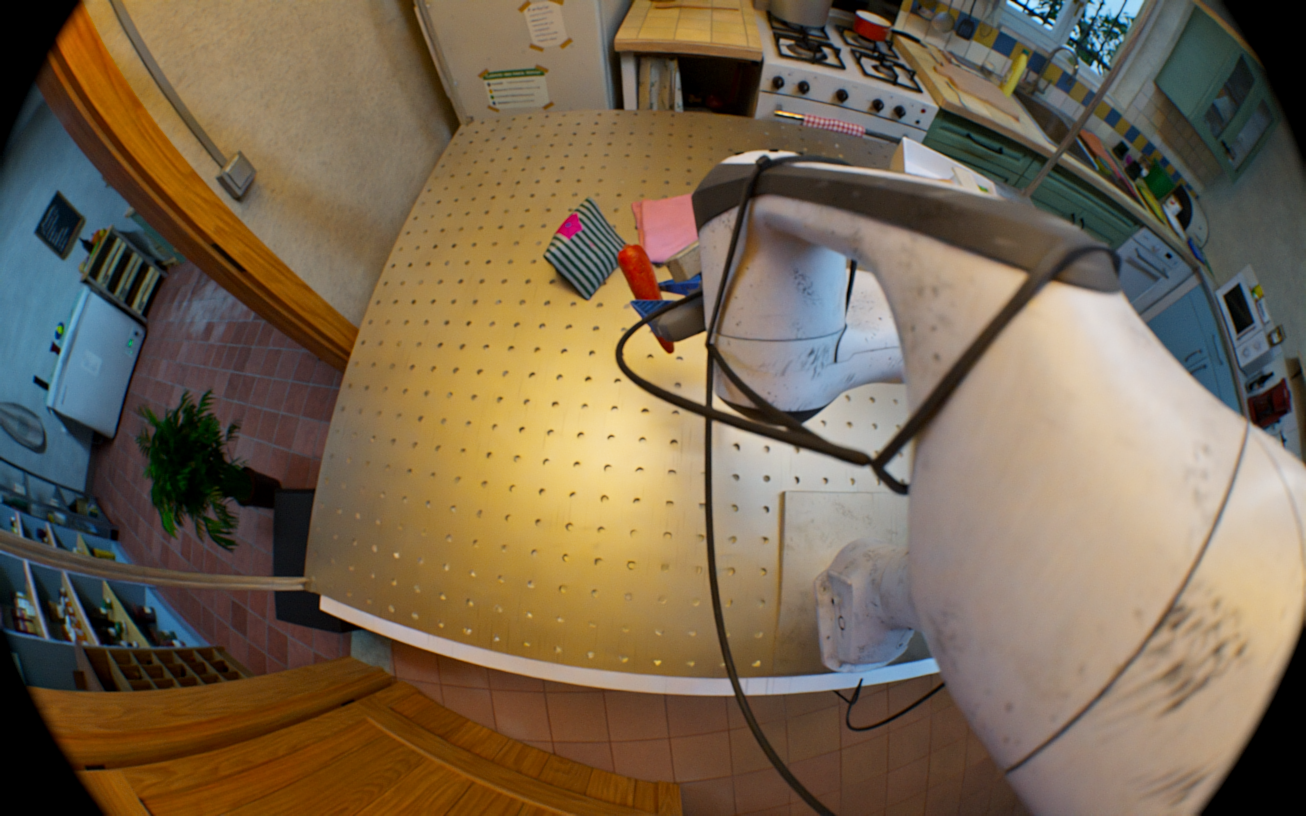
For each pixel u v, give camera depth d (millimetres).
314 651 1112
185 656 770
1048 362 59
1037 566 50
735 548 606
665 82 1092
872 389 694
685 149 922
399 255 824
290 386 1527
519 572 594
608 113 989
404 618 558
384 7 690
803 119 1043
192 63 249
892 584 408
